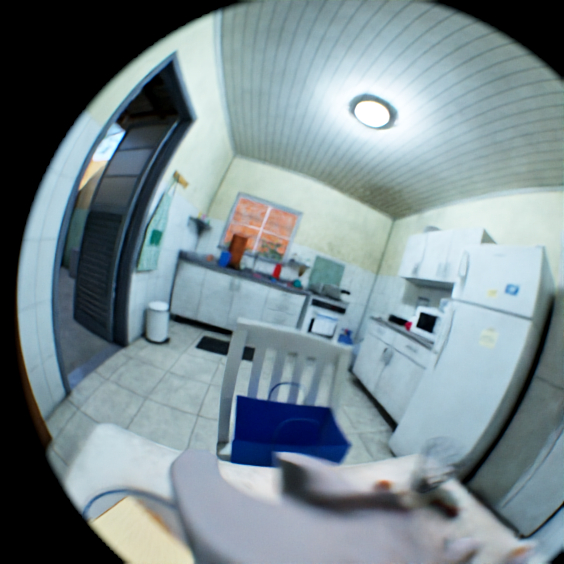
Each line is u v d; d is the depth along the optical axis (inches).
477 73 12.34
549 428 20.49
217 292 86.14
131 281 41.18
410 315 95.97
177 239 67.81
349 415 65.34
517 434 27.43
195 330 84.05
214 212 92.36
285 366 87.71
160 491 4.28
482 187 57.55
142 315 53.24
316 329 99.73
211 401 45.83
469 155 45.09
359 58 21.06
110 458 3.40
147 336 54.03
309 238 115.35
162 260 60.23
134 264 40.62
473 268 40.99
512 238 50.22
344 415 64.47
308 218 112.22
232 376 19.86
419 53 14.13
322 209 113.58
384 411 74.66
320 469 3.19
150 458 5.65
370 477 11.25
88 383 19.48
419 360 59.90
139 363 41.15
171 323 78.00
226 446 19.06
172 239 63.11
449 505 8.21
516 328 28.38
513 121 20.24
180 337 70.49
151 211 40.40
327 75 29.50
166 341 61.63
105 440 3.99
